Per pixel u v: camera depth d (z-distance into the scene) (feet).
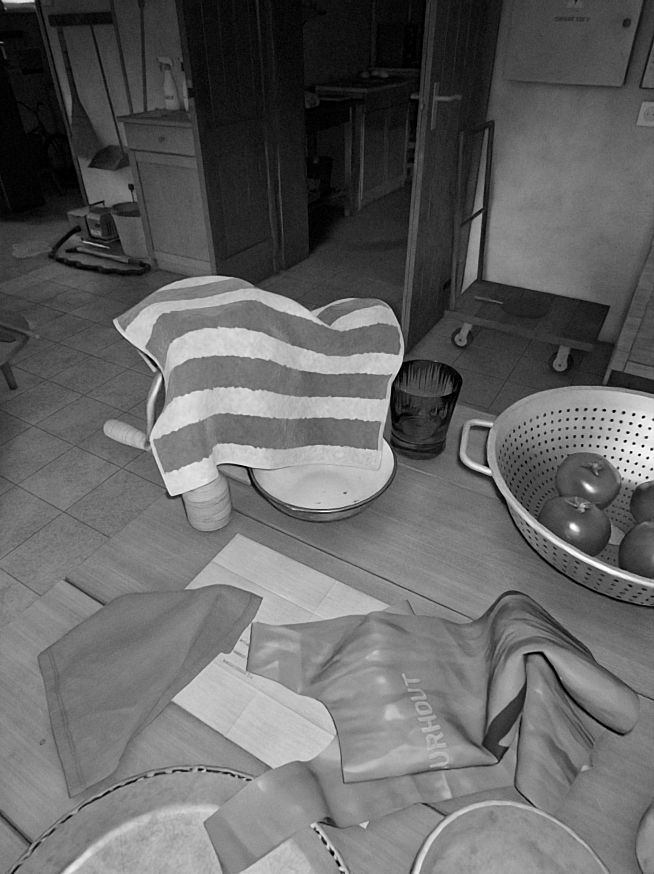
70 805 1.299
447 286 8.938
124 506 5.812
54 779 1.345
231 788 1.267
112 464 6.359
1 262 11.758
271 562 1.873
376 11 14.587
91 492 5.987
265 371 1.873
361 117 13.186
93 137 11.563
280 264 11.061
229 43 8.039
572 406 2.090
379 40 15.109
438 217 7.635
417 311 8.087
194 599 1.673
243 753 1.397
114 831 1.251
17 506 5.820
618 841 1.229
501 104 7.616
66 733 1.411
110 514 5.720
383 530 2.004
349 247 12.195
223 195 8.972
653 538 1.637
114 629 1.658
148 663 1.567
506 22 7.066
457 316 7.985
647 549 1.632
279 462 2.053
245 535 1.991
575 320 7.768
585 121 7.214
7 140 14.003
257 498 2.142
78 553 5.304
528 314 7.862
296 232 11.013
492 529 2.002
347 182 13.622
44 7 10.690
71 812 1.180
